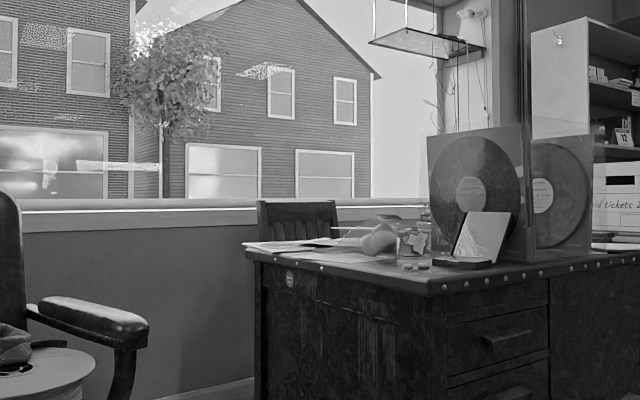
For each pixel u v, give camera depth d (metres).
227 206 2.757
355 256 1.344
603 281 1.389
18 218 1.344
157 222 2.110
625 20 3.146
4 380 0.910
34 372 0.955
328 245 1.553
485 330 1.091
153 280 2.102
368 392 1.160
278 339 1.498
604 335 1.385
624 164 1.750
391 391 1.097
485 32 3.443
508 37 3.507
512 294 1.147
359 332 1.190
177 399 2.140
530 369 1.179
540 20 3.730
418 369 1.013
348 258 1.300
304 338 1.383
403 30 3.027
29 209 2.229
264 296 1.569
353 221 2.702
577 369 1.305
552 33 3.251
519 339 1.109
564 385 1.270
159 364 2.108
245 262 2.340
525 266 1.147
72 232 1.935
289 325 1.448
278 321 1.500
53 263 1.896
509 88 3.499
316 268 1.272
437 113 3.714
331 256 1.346
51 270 1.892
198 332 2.205
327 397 1.291
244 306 2.332
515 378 1.146
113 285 2.014
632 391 1.466
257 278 1.580
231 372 2.288
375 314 1.131
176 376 2.146
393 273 1.051
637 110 4.097
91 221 1.968
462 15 3.477
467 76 3.562
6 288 1.284
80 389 0.993
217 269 2.262
